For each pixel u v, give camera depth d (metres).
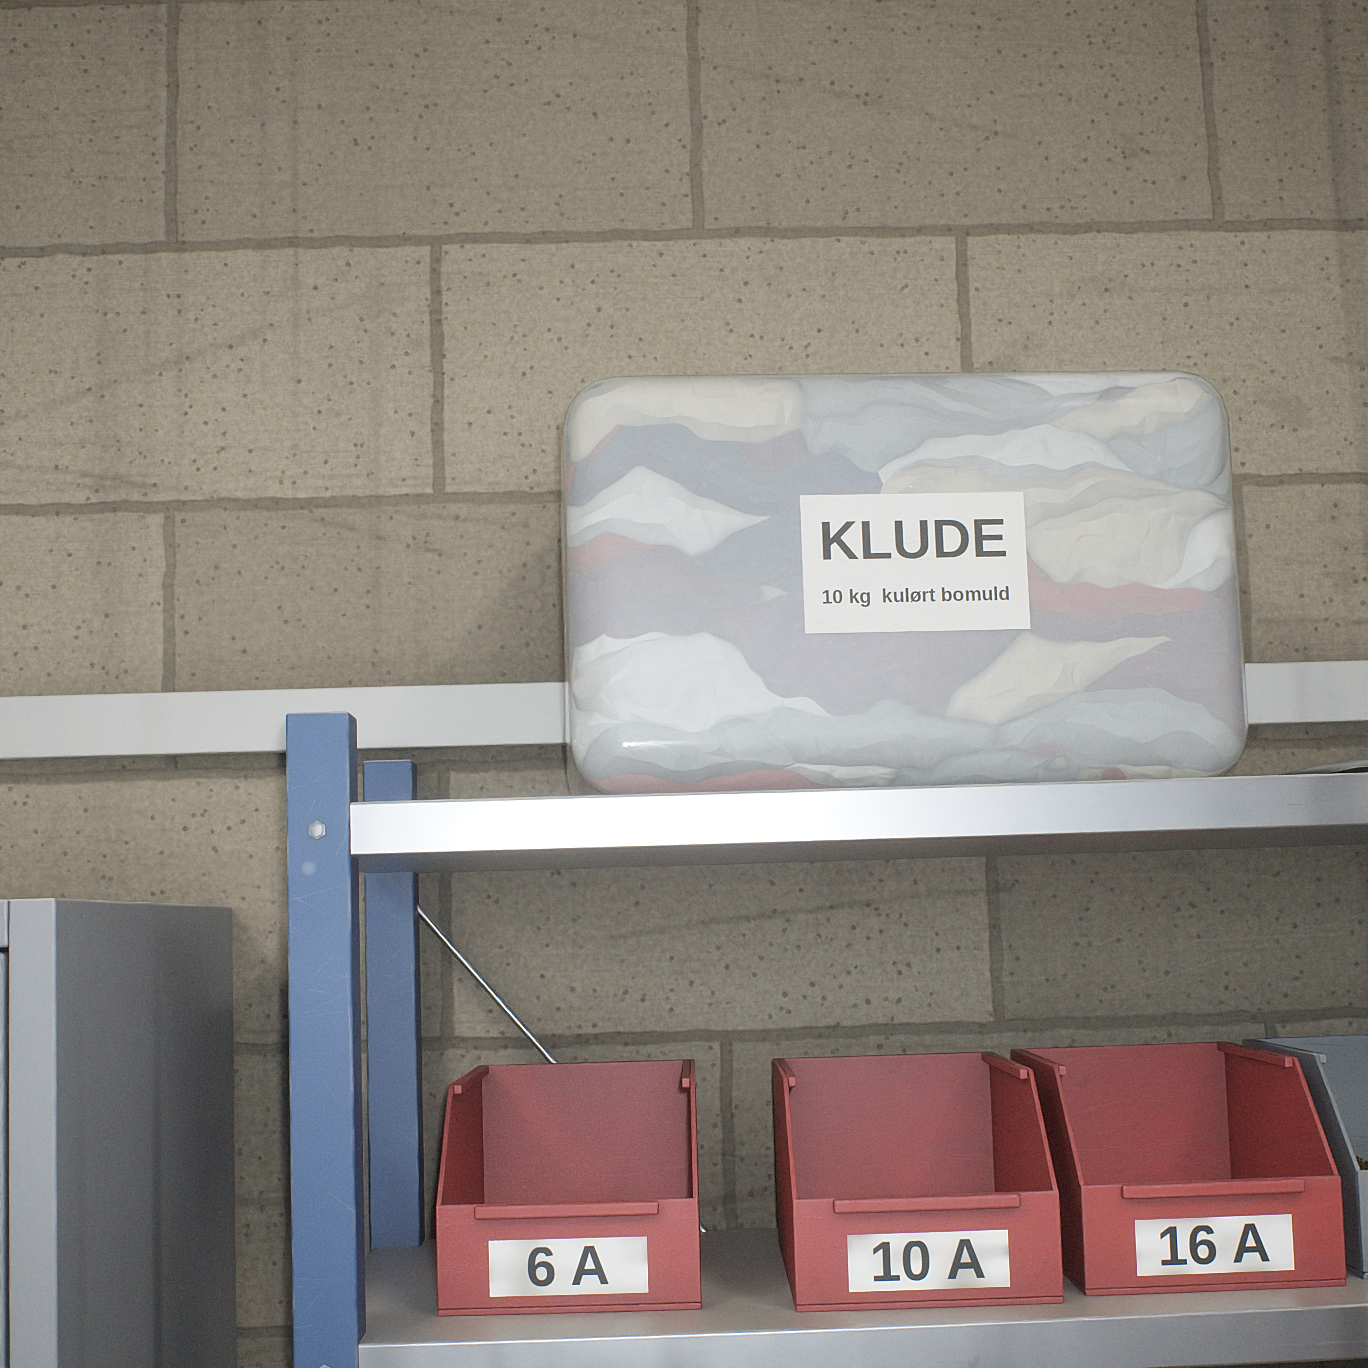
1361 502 1.491
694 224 1.503
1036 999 1.442
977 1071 1.344
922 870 1.450
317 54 1.511
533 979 1.434
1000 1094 1.296
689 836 1.087
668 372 1.489
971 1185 1.335
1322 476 1.493
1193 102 1.525
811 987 1.438
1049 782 1.097
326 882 1.077
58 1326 0.962
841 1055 1.433
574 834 1.086
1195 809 1.096
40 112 1.500
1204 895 1.454
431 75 1.511
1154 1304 1.089
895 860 1.451
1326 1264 1.119
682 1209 1.125
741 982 1.438
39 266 1.486
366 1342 1.054
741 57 1.519
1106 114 1.522
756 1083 1.429
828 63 1.521
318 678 1.455
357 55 1.512
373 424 1.478
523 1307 1.120
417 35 1.515
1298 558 1.485
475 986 1.432
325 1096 1.064
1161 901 1.452
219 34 1.511
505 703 1.435
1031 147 1.517
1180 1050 1.362
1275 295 1.508
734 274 1.499
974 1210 1.107
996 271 1.505
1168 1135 1.355
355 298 1.489
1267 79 1.529
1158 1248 1.120
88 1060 1.034
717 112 1.514
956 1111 1.341
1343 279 1.511
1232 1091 1.342
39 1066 0.974
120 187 1.495
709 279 1.498
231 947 1.421
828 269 1.501
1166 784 1.098
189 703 1.429
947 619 1.134
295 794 1.082
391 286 1.491
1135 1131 1.356
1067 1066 1.361
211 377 1.479
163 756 1.446
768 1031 1.434
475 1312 1.119
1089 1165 1.353
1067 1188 1.166
